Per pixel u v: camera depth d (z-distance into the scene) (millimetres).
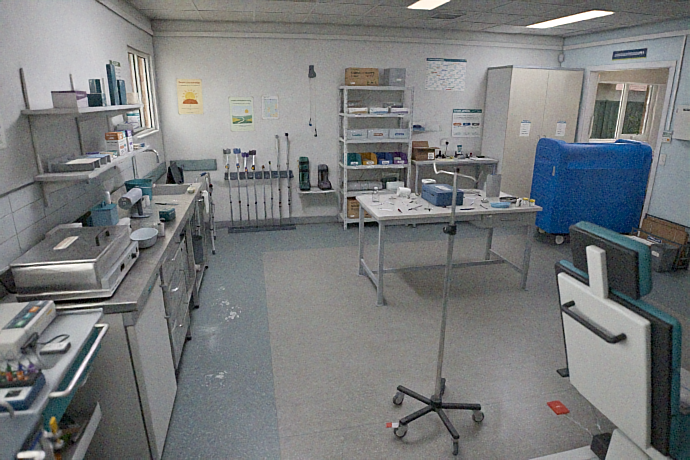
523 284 3870
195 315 3415
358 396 2495
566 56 5922
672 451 1345
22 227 1935
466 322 3328
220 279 4101
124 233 2047
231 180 5549
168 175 4671
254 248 4950
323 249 4929
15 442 897
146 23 4602
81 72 2729
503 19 4780
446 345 3017
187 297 3087
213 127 5307
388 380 2639
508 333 3167
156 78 5000
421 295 3789
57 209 2313
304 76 5356
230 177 5393
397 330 3215
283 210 5818
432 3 3993
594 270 1365
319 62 5344
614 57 5097
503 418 2309
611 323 1364
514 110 5456
